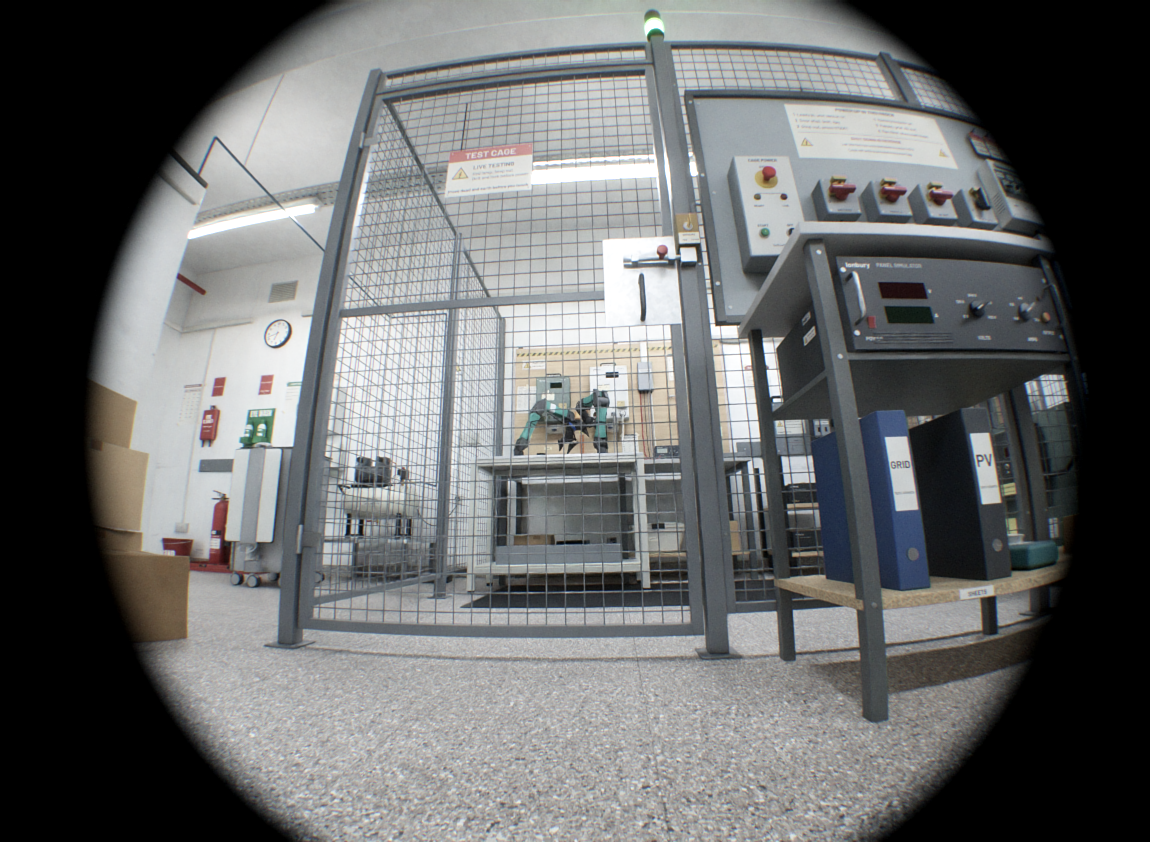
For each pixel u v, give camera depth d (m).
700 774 0.505
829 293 0.756
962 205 1.222
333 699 0.752
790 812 0.403
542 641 1.267
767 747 0.561
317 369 1.306
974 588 0.629
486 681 0.900
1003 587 0.624
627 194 3.638
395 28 1.705
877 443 0.750
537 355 3.700
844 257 0.768
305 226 3.789
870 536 0.658
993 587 0.626
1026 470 1.096
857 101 1.390
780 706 0.704
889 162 1.328
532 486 3.520
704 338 1.254
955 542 0.757
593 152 2.460
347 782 0.471
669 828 0.398
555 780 0.504
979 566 0.692
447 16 1.683
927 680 0.728
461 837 0.384
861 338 0.730
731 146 1.372
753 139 1.375
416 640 1.270
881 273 0.756
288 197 2.574
